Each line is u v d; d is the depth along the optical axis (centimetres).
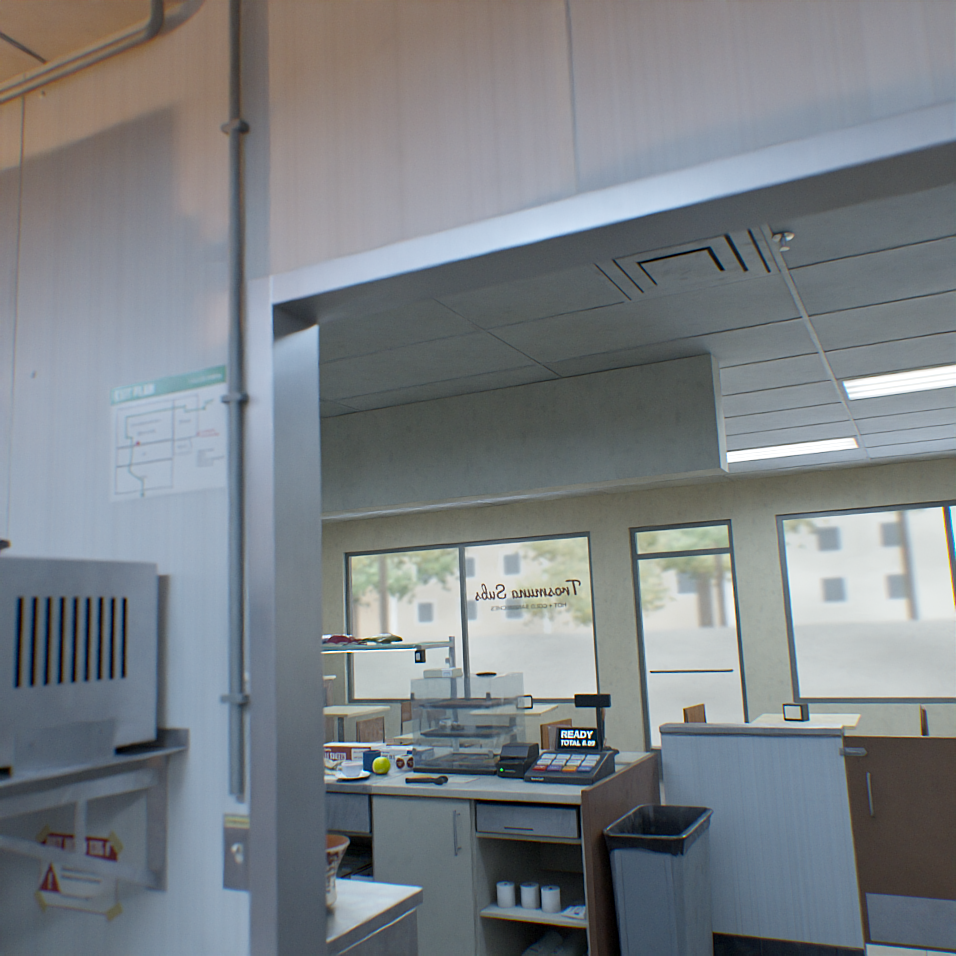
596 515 913.5
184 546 158.1
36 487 177.1
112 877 156.1
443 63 145.9
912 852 372.4
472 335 388.0
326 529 1059.5
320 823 151.8
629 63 131.2
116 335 172.3
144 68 177.9
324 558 1055.7
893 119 113.4
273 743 143.9
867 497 802.9
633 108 130.1
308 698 152.5
